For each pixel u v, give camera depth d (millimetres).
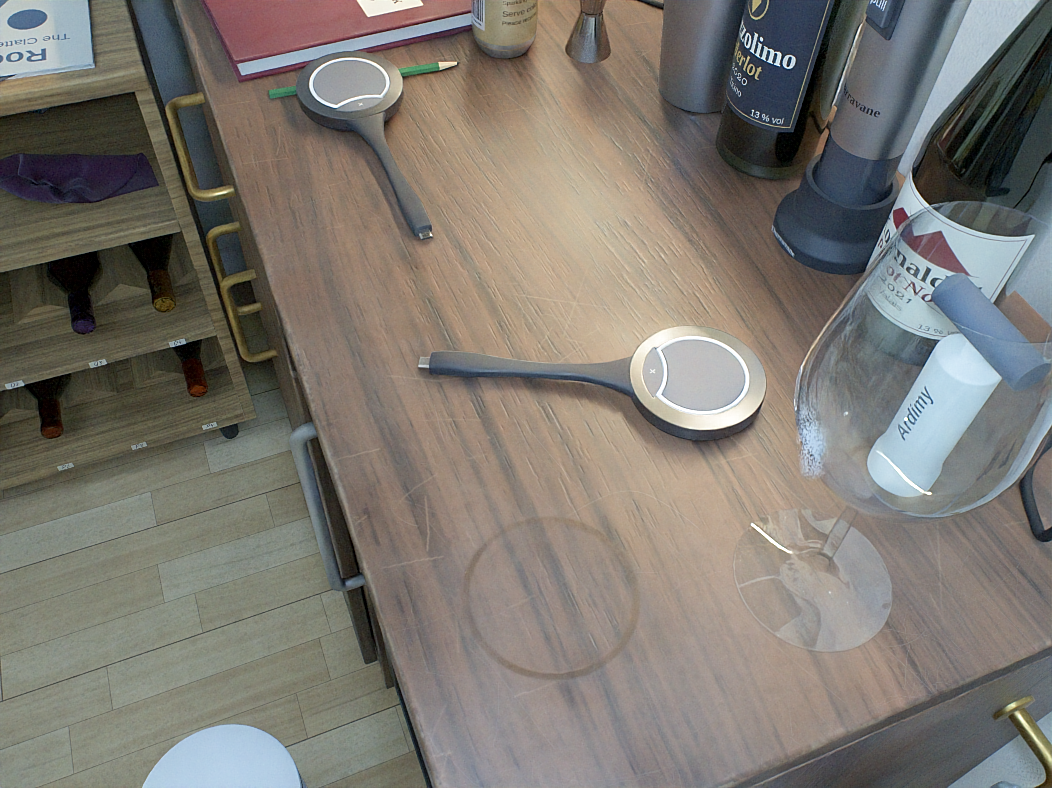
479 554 493
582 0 741
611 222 655
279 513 1509
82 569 1439
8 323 1355
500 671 456
